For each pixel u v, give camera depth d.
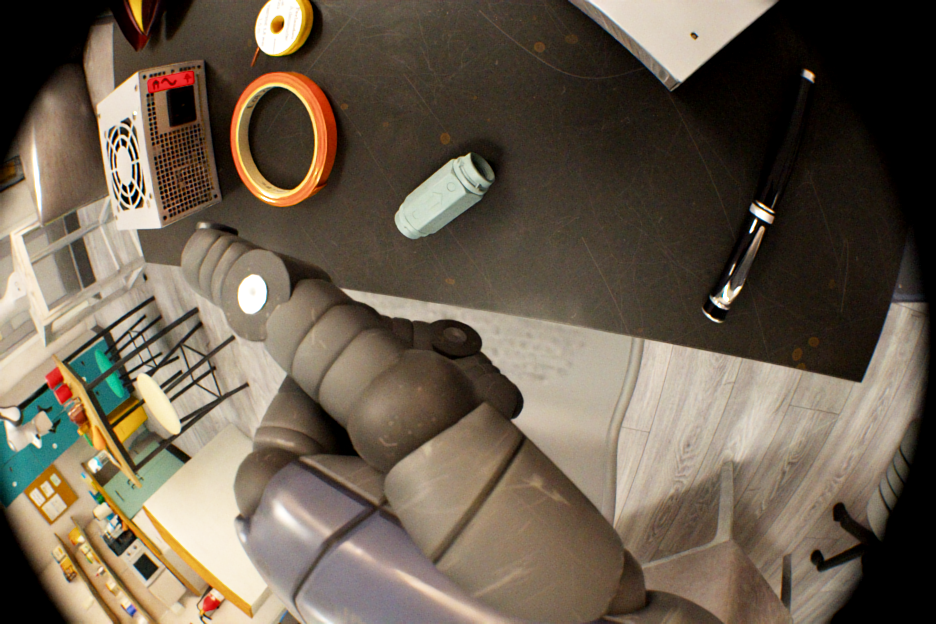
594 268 0.213
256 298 0.071
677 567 0.867
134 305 2.239
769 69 0.121
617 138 0.175
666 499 1.201
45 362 2.432
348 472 0.065
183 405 2.569
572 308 0.230
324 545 0.055
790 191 0.145
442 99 0.200
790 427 0.892
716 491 1.101
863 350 0.154
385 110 0.216
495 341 0.605
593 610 0.052
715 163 0.159
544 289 0.232
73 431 2.439
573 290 0.225
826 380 0.785
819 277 0.155
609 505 0.462
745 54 0.123
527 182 0.206
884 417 0.710
